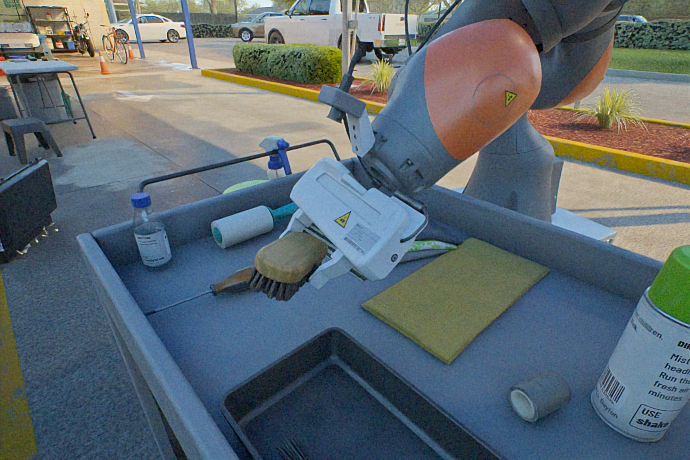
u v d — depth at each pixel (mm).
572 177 3116
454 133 381
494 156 862
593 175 3163
